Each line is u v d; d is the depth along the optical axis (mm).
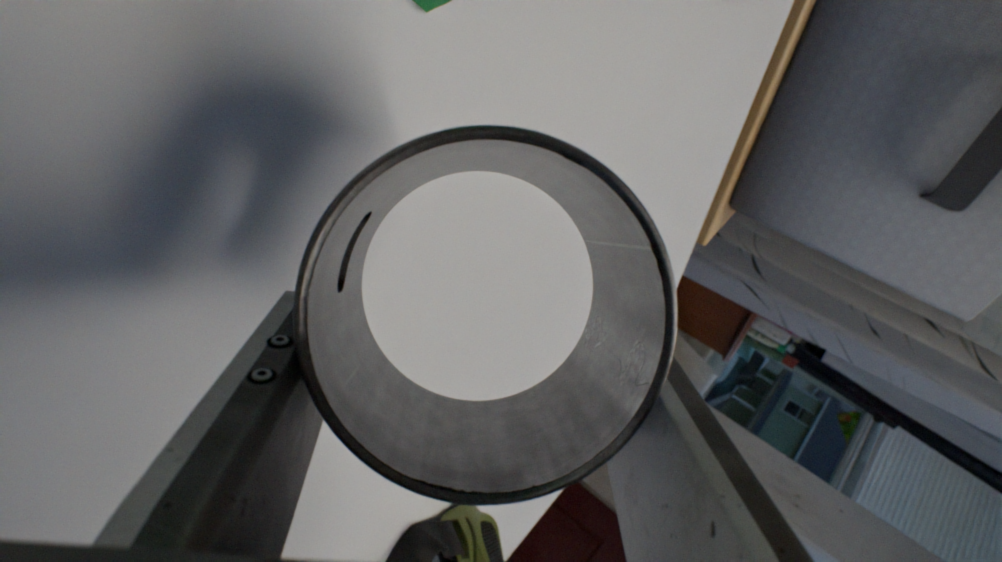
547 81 175
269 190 115
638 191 302
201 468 55
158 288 107
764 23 319
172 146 95
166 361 118
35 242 86
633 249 86
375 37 116
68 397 105
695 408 80
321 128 117
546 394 113
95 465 118
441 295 194
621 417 83
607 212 88
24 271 87
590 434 87
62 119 81
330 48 109
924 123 412
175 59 88
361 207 84
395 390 107
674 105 275
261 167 111
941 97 396
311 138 117
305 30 103
